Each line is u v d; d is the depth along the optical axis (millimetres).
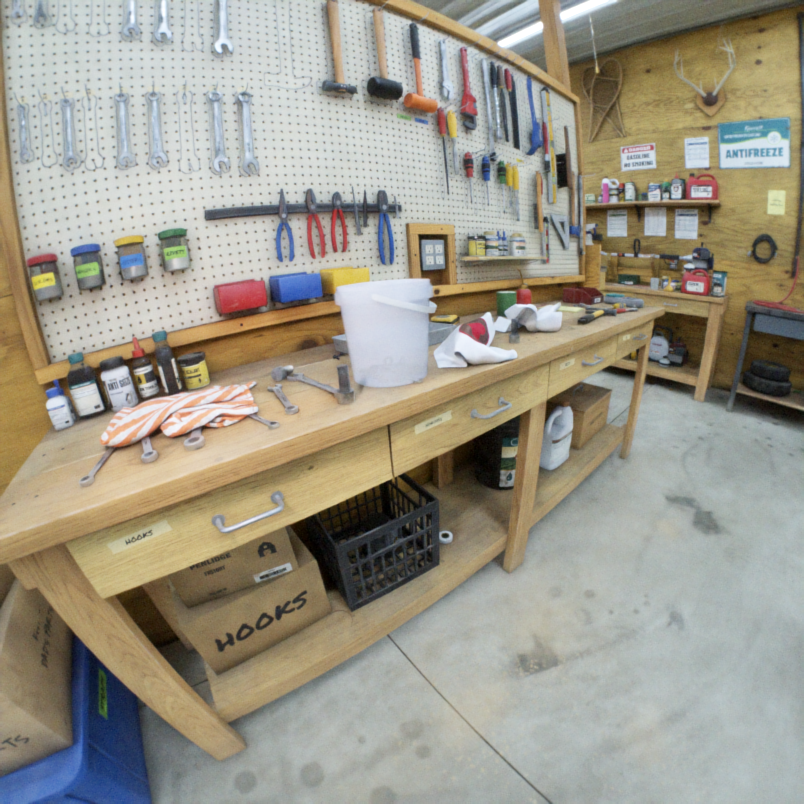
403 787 591
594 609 1012
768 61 1337
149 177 632
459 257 1260
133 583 415
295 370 825
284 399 624
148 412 540
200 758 628
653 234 2734
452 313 1364
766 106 1507
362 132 902
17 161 442
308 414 566
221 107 667
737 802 365
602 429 1806
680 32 1708
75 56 429
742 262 2144
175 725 530
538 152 1380
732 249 2181
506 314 1202
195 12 531
